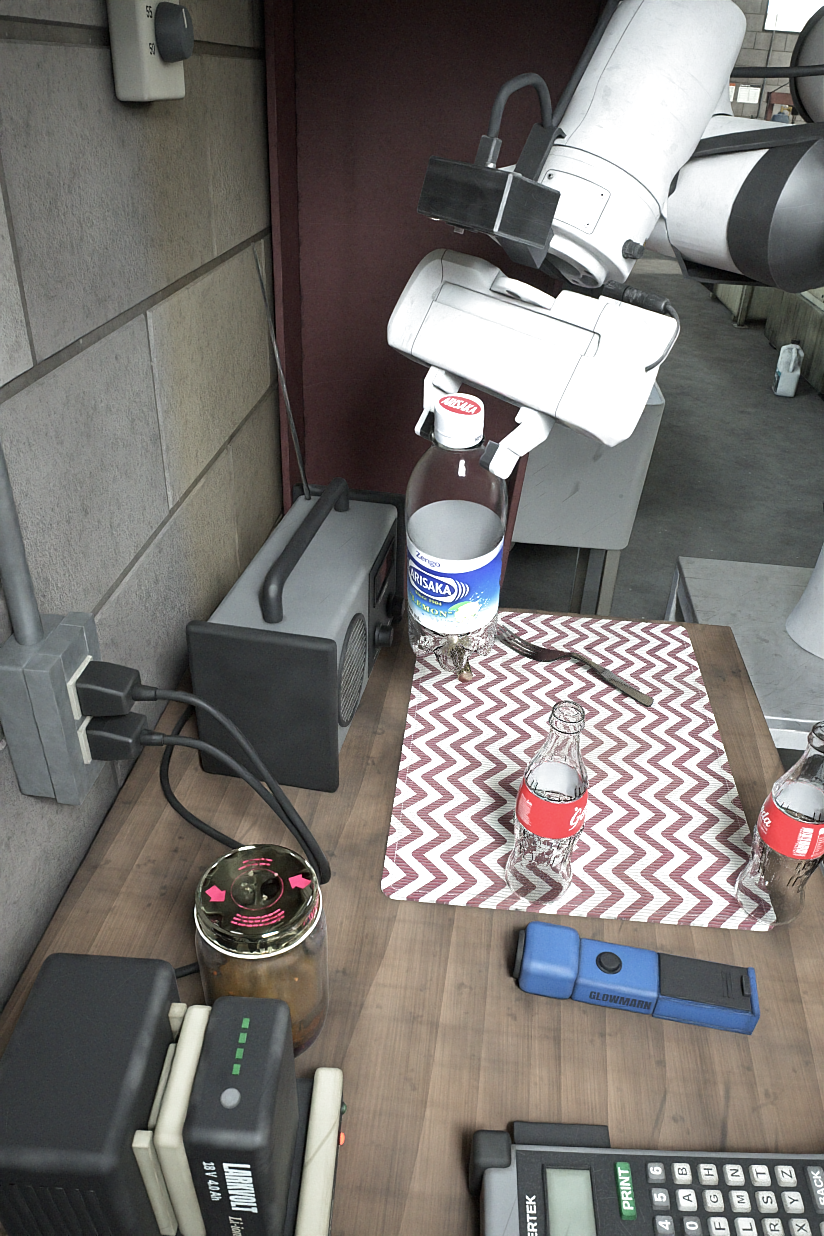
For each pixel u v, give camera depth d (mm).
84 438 655
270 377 1200
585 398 509
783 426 4252
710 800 767
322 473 1399
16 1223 385
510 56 1065
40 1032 404
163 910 649
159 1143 377
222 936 480
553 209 484
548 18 1038
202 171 850
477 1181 472
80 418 646
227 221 946
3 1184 365
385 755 807
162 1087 411
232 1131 373
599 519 1869
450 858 700
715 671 941
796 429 4223
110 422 699
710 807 759
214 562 1014
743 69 565
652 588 2831
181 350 845
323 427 1357
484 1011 588
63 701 557
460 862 697
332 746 730
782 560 3035
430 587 625
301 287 1245
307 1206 443
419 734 830
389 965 617
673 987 580
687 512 3342
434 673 915
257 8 972
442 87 1091
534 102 1090
